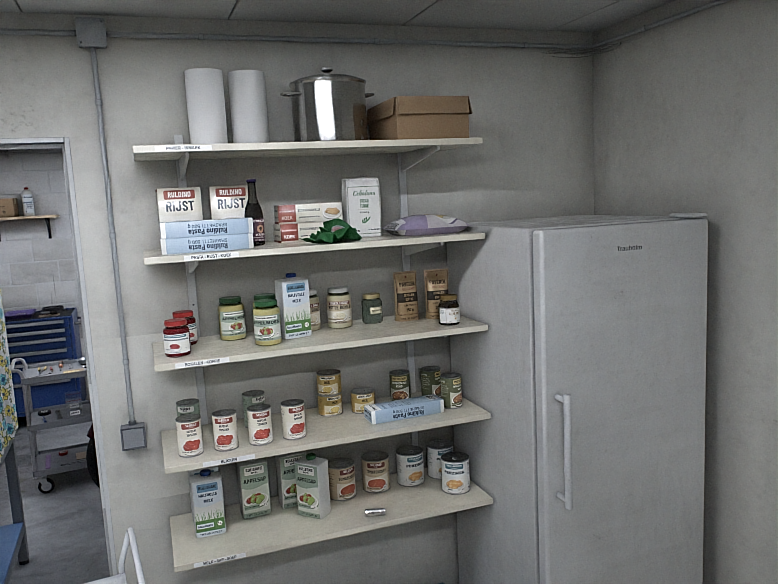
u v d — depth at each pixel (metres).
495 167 2.593
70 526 4.046
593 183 2.746
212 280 2.291
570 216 2.621
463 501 2.321
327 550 2.541
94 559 3.650
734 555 2.239
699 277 2.127
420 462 2.462
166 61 2.167
